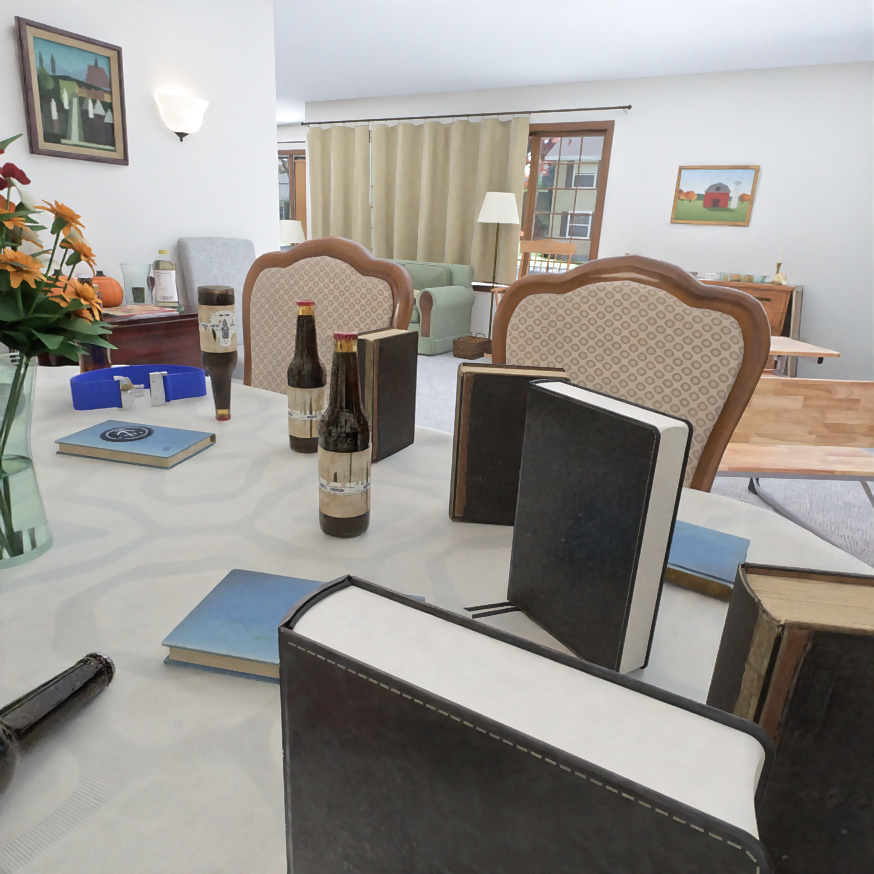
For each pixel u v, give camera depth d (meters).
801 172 4.739
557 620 0.536
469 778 0.165
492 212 5.565
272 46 3.318
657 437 0.422
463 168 6.030
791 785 0.282
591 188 5.650
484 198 5.941
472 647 0.190
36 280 0.591
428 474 0.898
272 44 3.316
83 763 0.397
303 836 0.211
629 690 0.176
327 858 0.207
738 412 0.994
